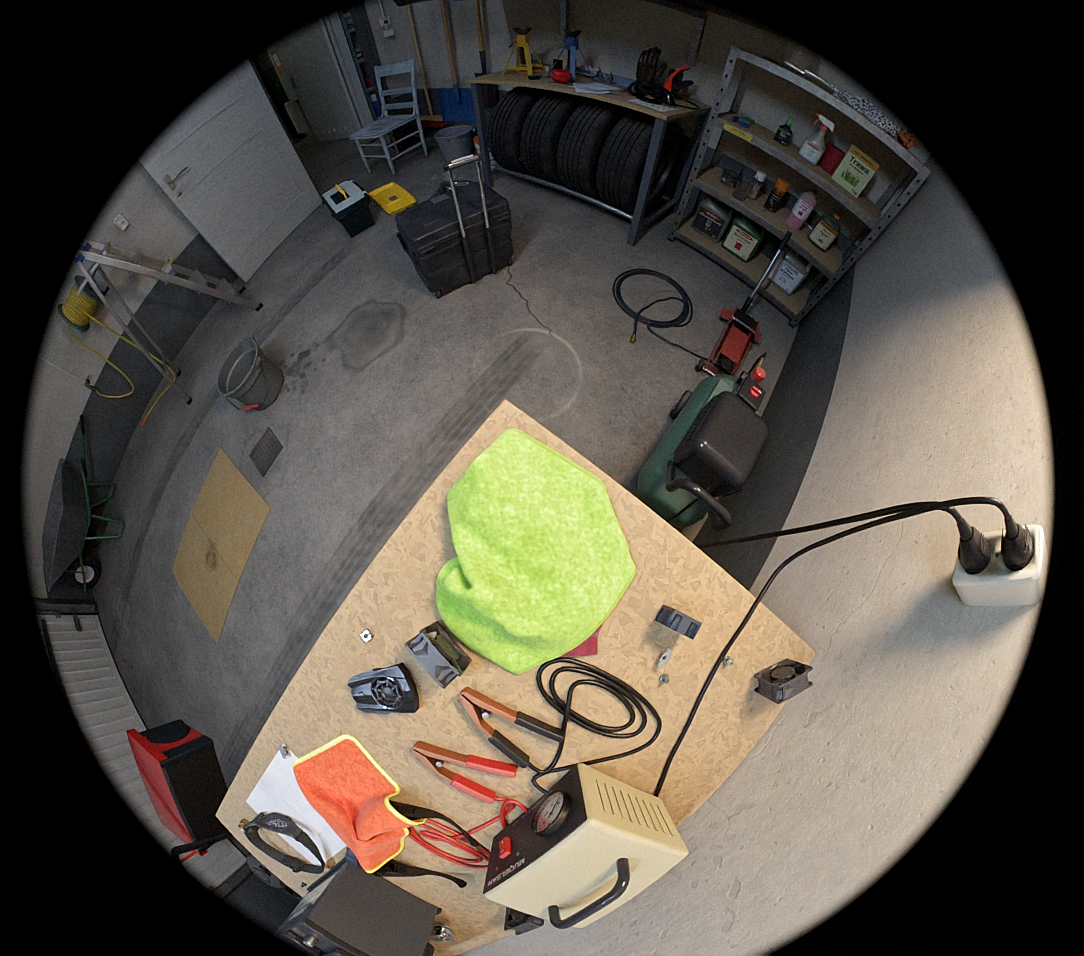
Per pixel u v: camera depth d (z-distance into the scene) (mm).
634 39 604
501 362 1349
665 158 1193
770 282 1363
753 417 745
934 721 111
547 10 544
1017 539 77
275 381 1298
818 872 95
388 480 1260
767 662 342
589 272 1450
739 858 181
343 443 1294
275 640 1128
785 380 1215
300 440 1302
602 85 796
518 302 1412
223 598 1154
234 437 1319
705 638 353
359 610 364
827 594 397
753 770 286
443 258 1201
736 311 1292
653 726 332
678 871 221
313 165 1949
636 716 336
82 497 886
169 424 1363
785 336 1391
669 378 1330
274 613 1152
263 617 1147
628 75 843
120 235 527
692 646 351
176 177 560
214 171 774
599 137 996
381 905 207
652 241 1509
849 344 725
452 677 303
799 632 407
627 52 699
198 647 1098
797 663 315
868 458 455
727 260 1385
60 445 702
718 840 227
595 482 383
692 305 1413
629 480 1248
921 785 79
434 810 307
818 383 855
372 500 1245
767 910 94
